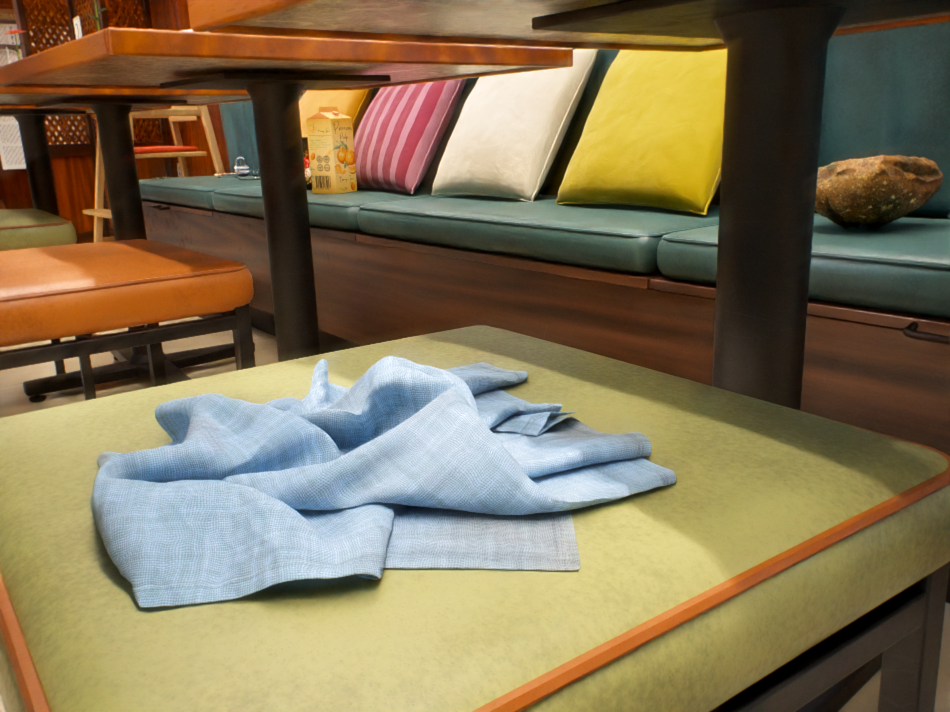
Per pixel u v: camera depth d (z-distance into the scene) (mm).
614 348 1454
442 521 362
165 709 265
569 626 303
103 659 290
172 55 958
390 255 1979
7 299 1013
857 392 1118
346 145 2310
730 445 448
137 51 934
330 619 302
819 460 433
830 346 1136
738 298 709
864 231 1216
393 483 364
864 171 1143
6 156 4381
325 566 313
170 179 3353
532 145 1837
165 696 270
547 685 281
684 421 484
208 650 290
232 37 994
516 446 431
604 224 1451
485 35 886
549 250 1518
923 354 1042
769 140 667
